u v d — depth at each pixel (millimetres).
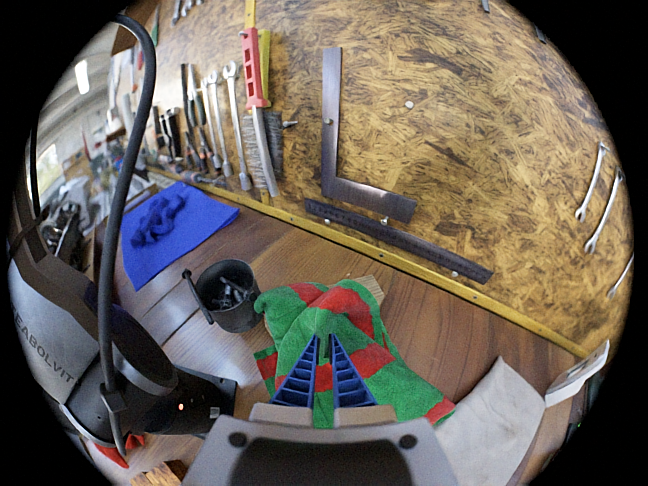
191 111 289
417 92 123
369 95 150
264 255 292
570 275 92
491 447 66
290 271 270
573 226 74
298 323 150
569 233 82
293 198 309
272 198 339
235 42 151
